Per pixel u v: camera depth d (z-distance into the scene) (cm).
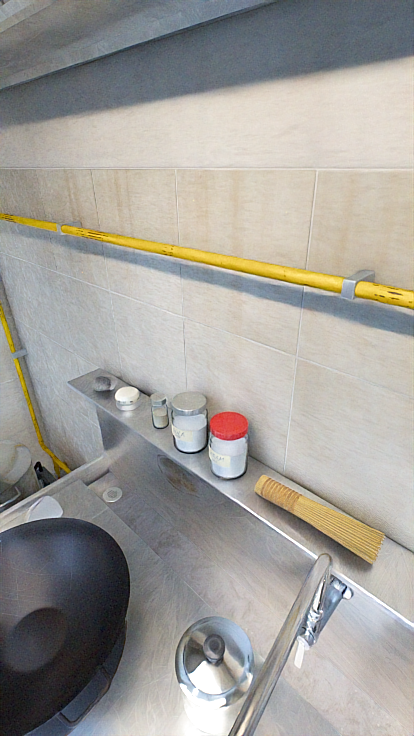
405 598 58.0
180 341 89.8
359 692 81.9
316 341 63.4
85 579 93.2
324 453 71.3
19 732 63.9
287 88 52.1
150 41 63.5
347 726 77.1
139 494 129.9
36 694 74.0
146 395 109.4
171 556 110.8
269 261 64.0
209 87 60.3
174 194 73.5
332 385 64.4
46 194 108.2
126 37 65.6
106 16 58.1
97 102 79.8
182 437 84.6
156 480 116.0
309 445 73.3
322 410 67.9
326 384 65.2
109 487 134.6
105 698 77.8
